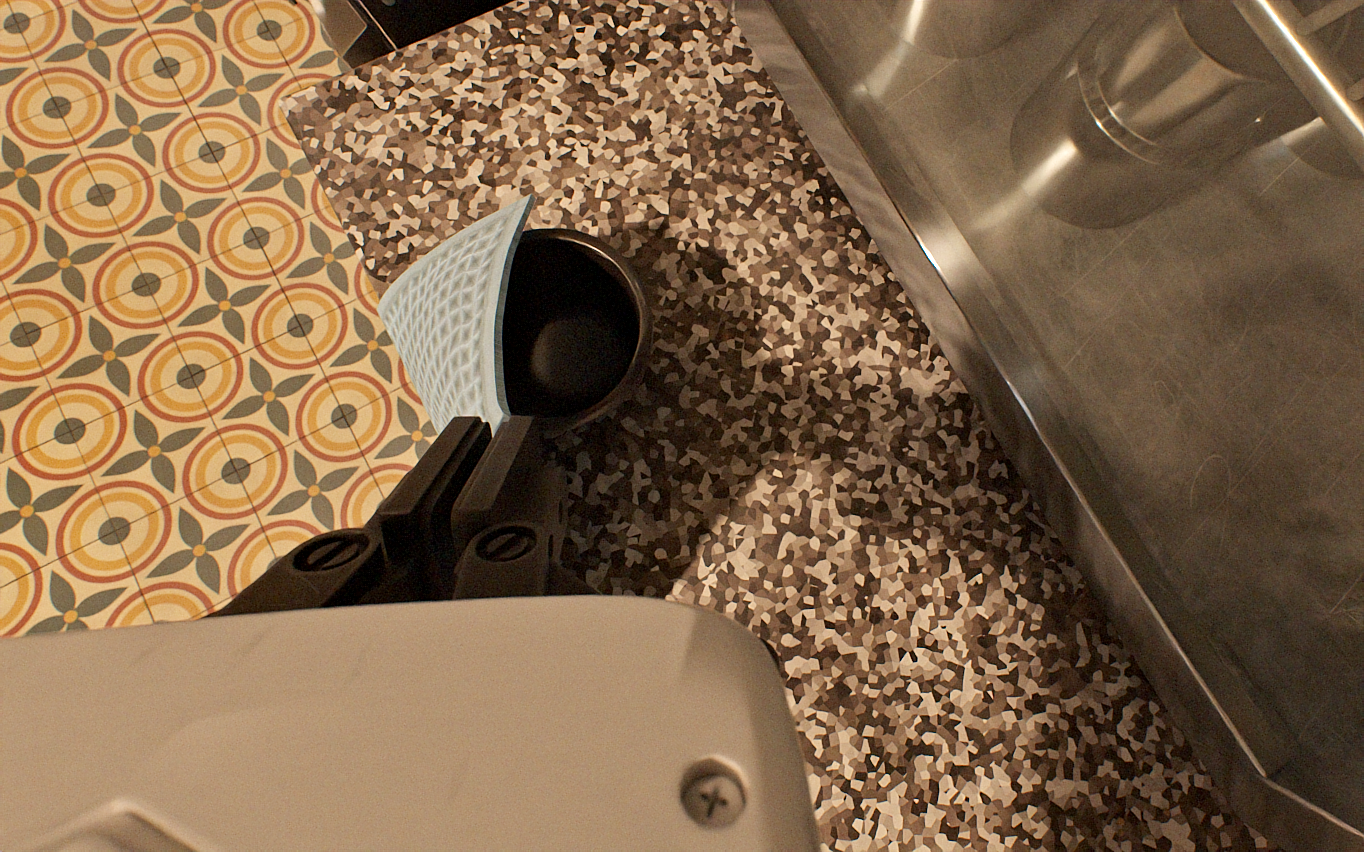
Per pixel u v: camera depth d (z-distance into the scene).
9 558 0.985
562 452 0.249
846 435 0.258
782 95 0.263
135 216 1.092
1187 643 0.201
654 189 0.272
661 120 0.278
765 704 0.052
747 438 0.255
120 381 1.042
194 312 1.070
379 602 0.088
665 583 0.242
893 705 0.240
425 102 0.272
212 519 1.012
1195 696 0.206
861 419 0.260
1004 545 0.254
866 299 0.269
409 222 0.262
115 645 0.052
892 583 0.248
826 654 0.242
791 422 0.257
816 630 0.243
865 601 0.246
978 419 0.263
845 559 0.249
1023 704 0.243
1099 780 0.240
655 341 0.260
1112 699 0.246
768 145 0.279
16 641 0.052
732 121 0.280
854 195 0.248
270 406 1.050
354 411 1.058
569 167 0.271
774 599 0.244
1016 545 0.254
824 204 0.276
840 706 0.239
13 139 1.102
